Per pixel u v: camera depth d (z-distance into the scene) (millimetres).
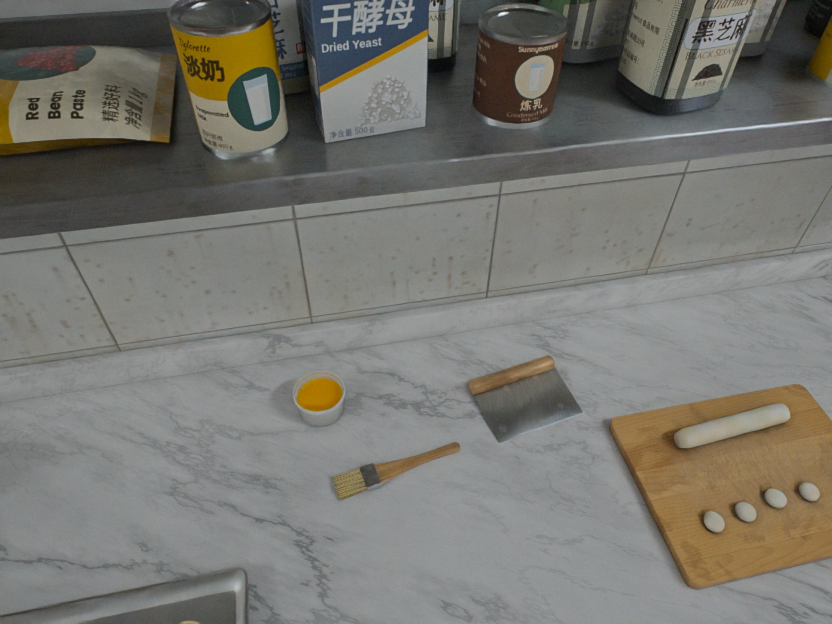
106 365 969
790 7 769
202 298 945
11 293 864
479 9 706
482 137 547
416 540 838
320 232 903
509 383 1009
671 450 920
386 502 875
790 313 1145
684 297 1165
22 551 819
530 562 820
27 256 828
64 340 946
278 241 899
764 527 841
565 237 1019
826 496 874
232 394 998
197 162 512
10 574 798
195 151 523
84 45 587
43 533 836
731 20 520
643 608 783
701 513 853
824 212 1114
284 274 946
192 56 460
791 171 1022
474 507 872
